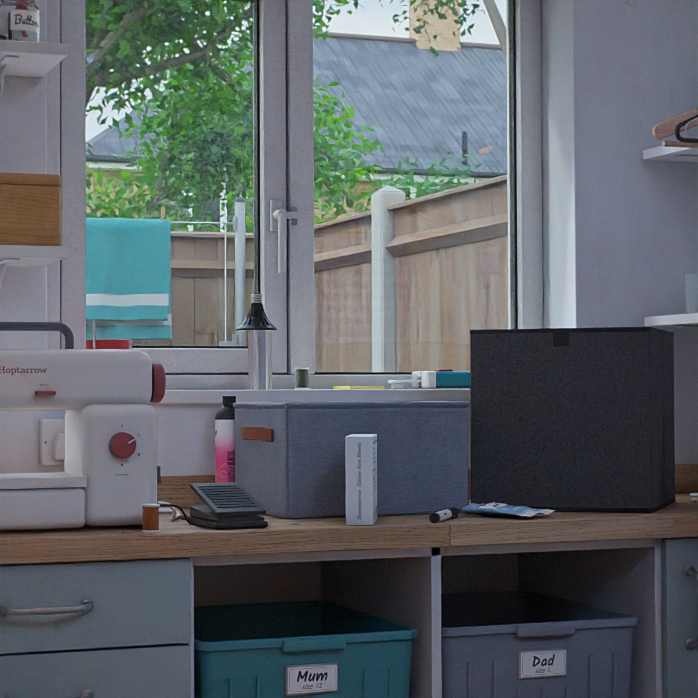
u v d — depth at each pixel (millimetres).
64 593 2659
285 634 3297
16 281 3209
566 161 3661
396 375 3626
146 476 2786
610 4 3667
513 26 3767
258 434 3061
